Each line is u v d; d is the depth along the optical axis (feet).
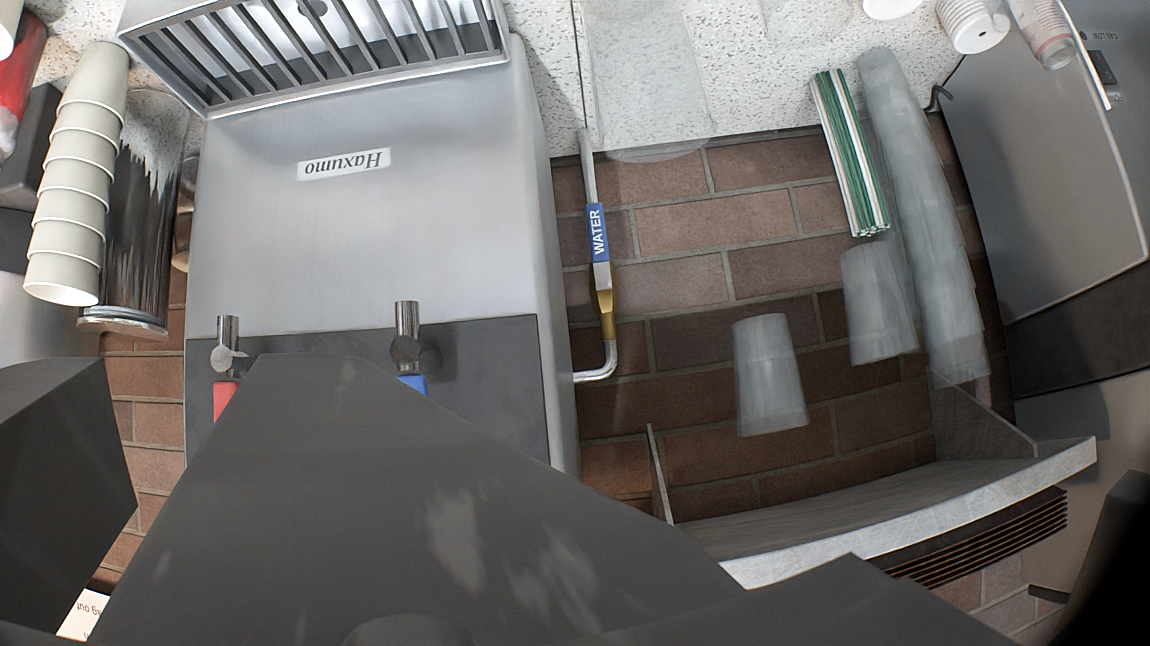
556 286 1.940
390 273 1.670
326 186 1.798
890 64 2.194
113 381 2.794
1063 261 1.575
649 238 2.678
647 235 2.685
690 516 2.223
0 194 1.661
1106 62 1.319
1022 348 1.840
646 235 2.685
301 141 1.870
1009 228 1.935
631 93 2.334
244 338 1.647
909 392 2.234
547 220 1.920
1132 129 1.248
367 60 1.846
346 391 0.215
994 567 1.815
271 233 1.770
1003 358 2.180
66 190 1.453
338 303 1.660
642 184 2.773
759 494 2.207
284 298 1.688
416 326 1.403
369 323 1.627
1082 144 1.419
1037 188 1.719
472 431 0.176
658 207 2.723
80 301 1.547
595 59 2.110
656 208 2.723
